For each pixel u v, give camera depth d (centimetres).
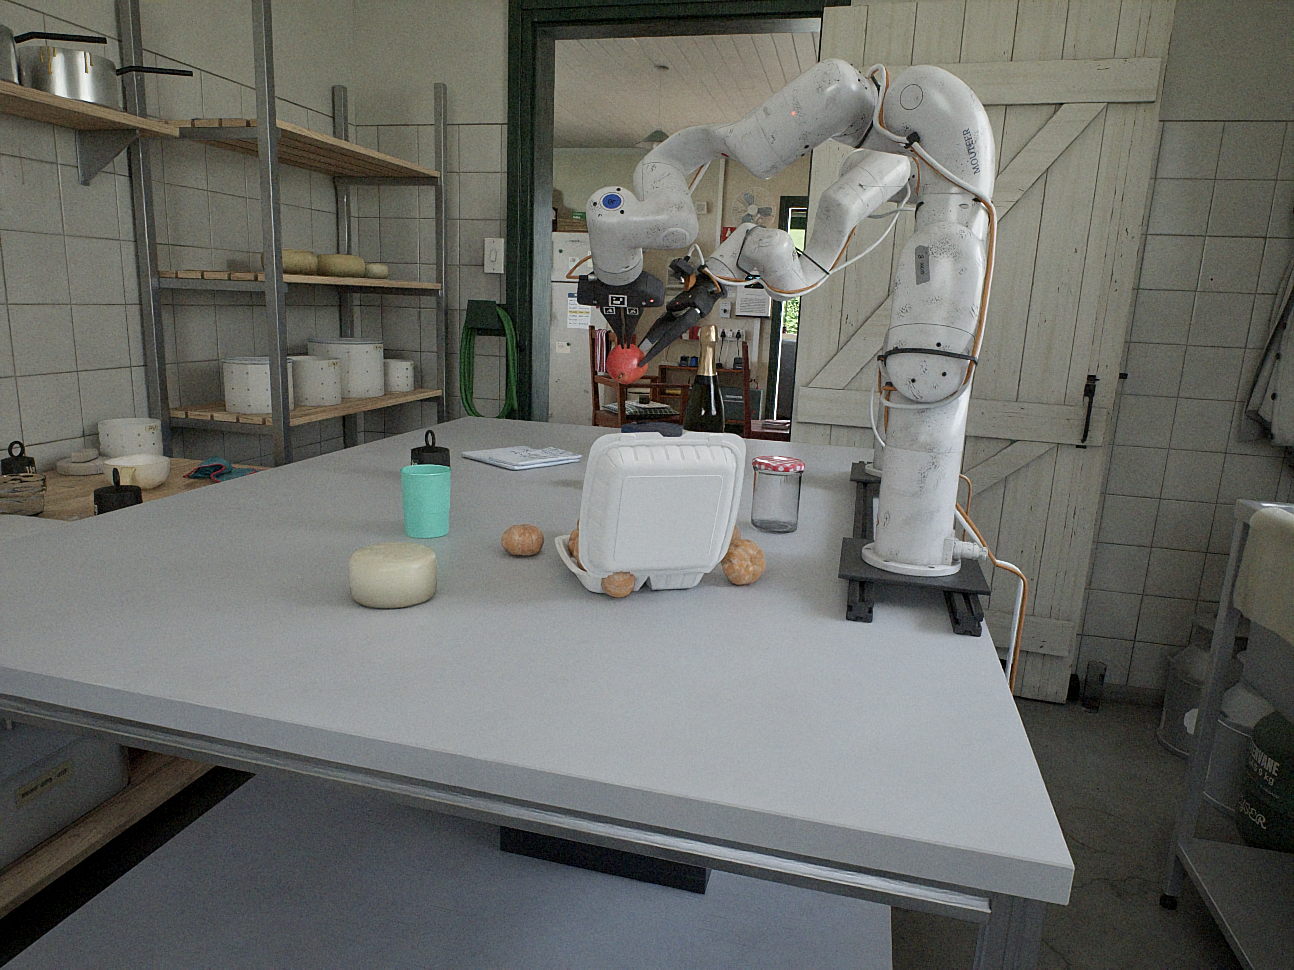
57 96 161.3
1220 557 249.5
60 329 187.4
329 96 273.2
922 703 78.8
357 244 296.0
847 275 254.1
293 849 143.6
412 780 69.9
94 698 76.2
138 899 130.1
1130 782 217.7
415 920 128.6
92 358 196.2
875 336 253.3
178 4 210.7
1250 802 181.0
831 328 258.6
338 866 139.9
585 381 739.7
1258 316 234.7
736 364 748.7
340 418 295.8
